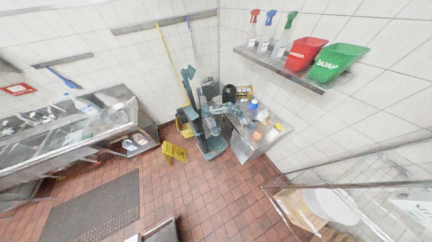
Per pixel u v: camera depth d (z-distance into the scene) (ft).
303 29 2.143
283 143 3.992
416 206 1.285
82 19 2.960
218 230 4.184
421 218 1.295
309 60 1.981
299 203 3.204
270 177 5.161
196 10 3.878
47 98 3.840
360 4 1.491
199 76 5.958
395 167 1.775
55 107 4.073
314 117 2.641
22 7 2.487
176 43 4.341
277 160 4.779
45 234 4.578
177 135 7.224
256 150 3.237
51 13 2.698
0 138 4.027
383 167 1.938
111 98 4.714
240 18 3.404
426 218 1.261
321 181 3.208
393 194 1.492
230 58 4.785
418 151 1.557
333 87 1.740
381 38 1.455
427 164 1.535
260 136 3.045
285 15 2.314
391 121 1.658
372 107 1.768
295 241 3.830
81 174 6.123
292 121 3.252
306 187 2.117
